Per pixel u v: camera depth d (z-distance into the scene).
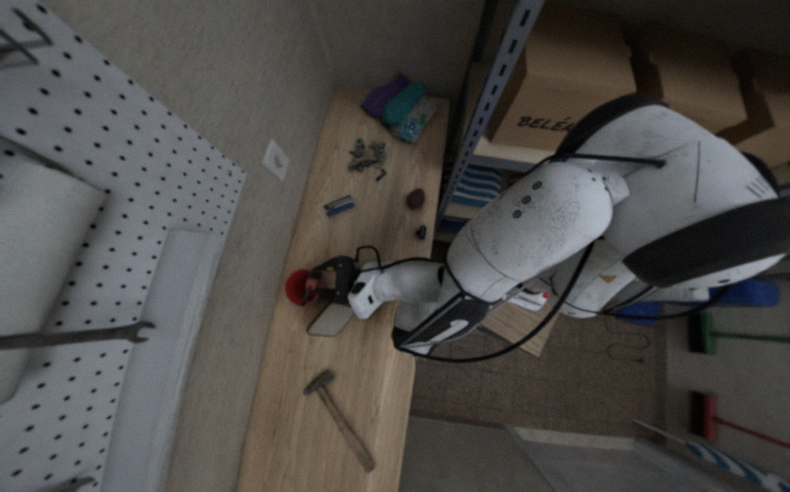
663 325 1.363
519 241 0.193
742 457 0.875
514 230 0.193
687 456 1.086
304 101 0.625
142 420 0.252
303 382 0.589
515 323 0.741
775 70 0.392
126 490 0.234
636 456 1.195
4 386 0.138
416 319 0.394
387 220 0.679
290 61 0.529
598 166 0.181
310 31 0.584
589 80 0.383
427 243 0.663
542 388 1.358
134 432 0.249
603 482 0.968
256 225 0.516
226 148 0.399
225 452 0.493
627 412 1.314
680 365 1.228
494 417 1.330
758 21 0.412
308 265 0.655
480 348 1.415
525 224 0.184
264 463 0.548
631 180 0.164
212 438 0.450
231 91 0.384
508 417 1.328
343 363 0.598
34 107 0.160
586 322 1.434
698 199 0.132
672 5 0.429
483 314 0.264
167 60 0.272
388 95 0.690
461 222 1.237
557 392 1.351
